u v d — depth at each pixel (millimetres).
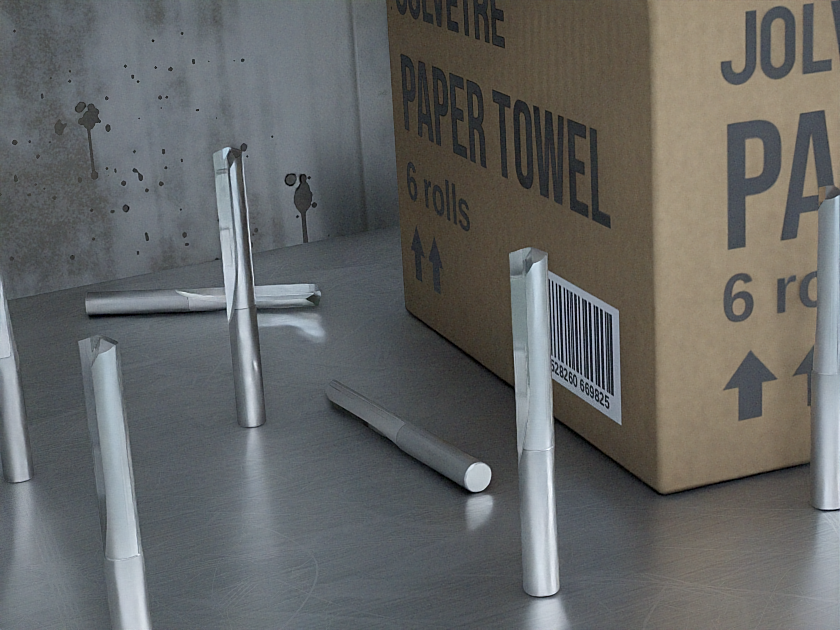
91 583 633
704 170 643
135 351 868
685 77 630
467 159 789
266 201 1064
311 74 1057
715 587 603
